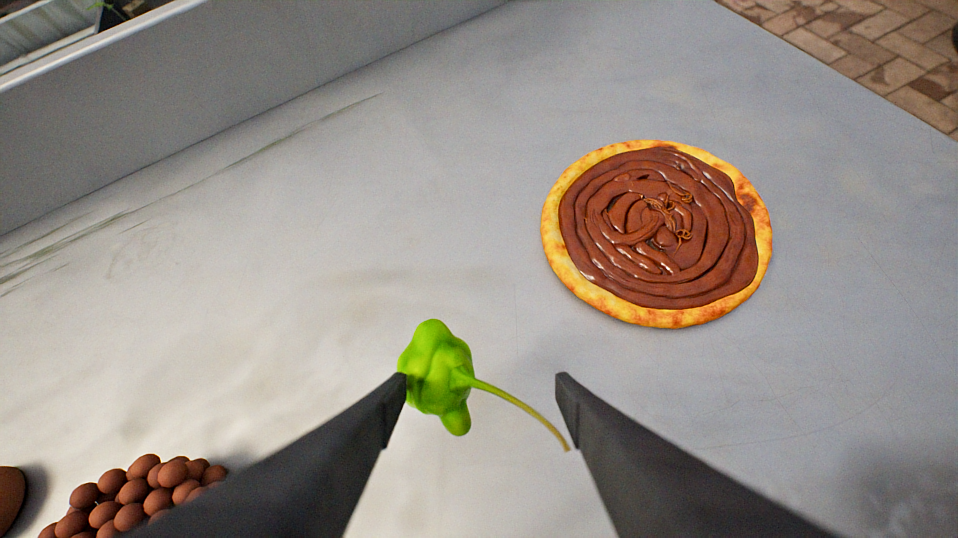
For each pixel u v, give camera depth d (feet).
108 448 0.771
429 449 0.680
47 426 0.816
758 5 5.356
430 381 0.476
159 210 1.087
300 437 0.286
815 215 0.777
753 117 0.919
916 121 0.845
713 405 0.644
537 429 0.669
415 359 0.487
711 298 0.693
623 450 0.269
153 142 1.149
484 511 0.623
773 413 0.625
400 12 1.189
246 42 1.066
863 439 0.589
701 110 0.954
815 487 0.571
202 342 0.856
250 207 1.035
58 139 1.033
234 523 0.186
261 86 1.169
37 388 0.866
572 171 0.879
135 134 1.111
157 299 0.934
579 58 1.118
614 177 0.855
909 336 0.646
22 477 0.756
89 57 0.937
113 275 0.995
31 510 0.734
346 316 0.832
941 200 0.750
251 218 1.015
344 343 0.802
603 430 0.306
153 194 1.124
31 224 1.149
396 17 1.195
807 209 0.786
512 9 1.291
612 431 0.298
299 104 1.221
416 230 0.913
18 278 1.047
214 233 1.010
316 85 1.242
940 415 0.587
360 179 1.021
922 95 4.216
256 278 0.918
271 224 0.993
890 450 0.577
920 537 0.525
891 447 0.578
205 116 1.161
